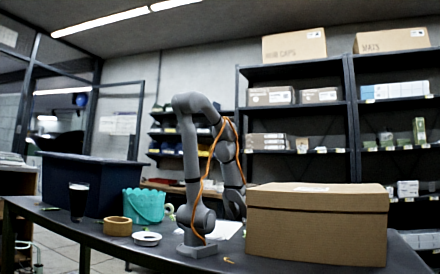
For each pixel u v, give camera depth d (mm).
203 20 2693
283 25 2685
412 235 1468
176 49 3385
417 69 2120
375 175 2048
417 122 1691
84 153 3345
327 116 2386
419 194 1621
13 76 4814
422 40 1840
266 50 2405
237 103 2333
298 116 2507
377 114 2188
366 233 586
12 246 1007
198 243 717
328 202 657
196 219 728
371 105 1948
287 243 677
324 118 2394
